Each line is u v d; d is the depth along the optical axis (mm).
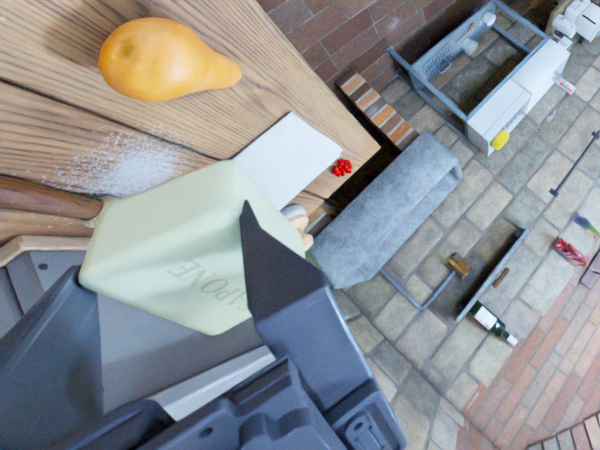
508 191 1902
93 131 220
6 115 169
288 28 1210
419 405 1125
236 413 58
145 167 273
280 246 100
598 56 2521
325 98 461
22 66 165
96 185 241
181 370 236
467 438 1156
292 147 447
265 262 93
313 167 523
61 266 217
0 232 195
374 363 1150
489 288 1608
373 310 1461
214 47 274
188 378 217
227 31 277
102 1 185
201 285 113
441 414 1179
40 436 60
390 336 1416
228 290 123
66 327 76
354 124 570
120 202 105
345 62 1633
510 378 1407
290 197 510
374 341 1297
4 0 145
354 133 587
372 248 1240
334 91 1690
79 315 81
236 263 119
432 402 1214
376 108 1602
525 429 1304
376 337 1341
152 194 109
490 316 1468
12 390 58
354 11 1475
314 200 600
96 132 222
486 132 1722
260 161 405
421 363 1381
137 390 198
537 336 1523
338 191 1723
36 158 194
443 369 1382
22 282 191
